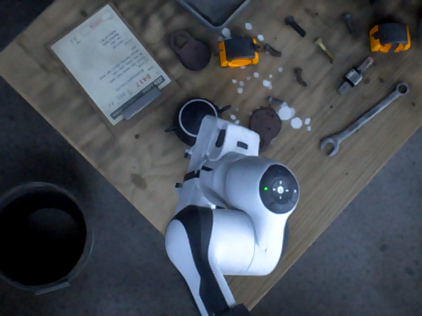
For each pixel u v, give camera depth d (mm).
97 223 2643
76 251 2617
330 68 1898
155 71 1878
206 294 1272
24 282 2366
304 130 1863
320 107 1876
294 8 1928
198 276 1289
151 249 2630
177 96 1871
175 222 1336
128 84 1869
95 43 1889
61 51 1882
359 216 2675
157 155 1839
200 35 1906
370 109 1879
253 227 1357
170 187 1824
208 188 1440
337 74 1895
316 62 1900
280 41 1909
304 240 1807
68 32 1893
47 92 1864
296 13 1926
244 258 1342
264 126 1848
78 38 1890
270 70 1892
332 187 1836
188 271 1307
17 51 1883
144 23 1908
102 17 1903
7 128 2703
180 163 1837
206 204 1499
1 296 2582
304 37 1913
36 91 1863
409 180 2707
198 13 1914
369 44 1906
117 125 1848
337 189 1835
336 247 2650
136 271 2613
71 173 2677
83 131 1846
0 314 2570
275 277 1787
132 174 1828
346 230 2664
